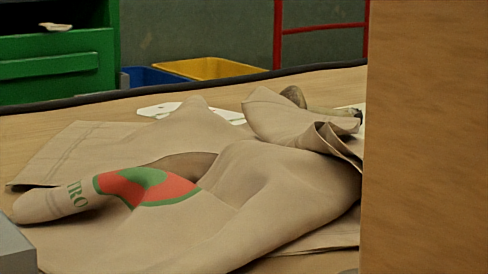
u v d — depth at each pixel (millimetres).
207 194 427
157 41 2633
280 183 426
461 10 263
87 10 2035
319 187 455
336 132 510
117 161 538
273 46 2626
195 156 505
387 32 285
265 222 402
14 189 508
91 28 1930
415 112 281
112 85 1972
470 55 263
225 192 454
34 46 1847
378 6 286
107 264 394
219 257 378
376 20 288
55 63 1862
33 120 660
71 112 685
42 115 675
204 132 585
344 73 844
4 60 1815
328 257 419
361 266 310
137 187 433
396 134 289
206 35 2730
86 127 633
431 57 273
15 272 380
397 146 289
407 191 289
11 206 481
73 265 399
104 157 561
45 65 1850
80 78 1923
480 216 269
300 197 428
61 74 1895
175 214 415
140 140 589
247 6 2798
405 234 292
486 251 269
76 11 2077
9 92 1835
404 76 282
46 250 417
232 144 488
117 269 390
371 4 288
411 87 281
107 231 422
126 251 400
